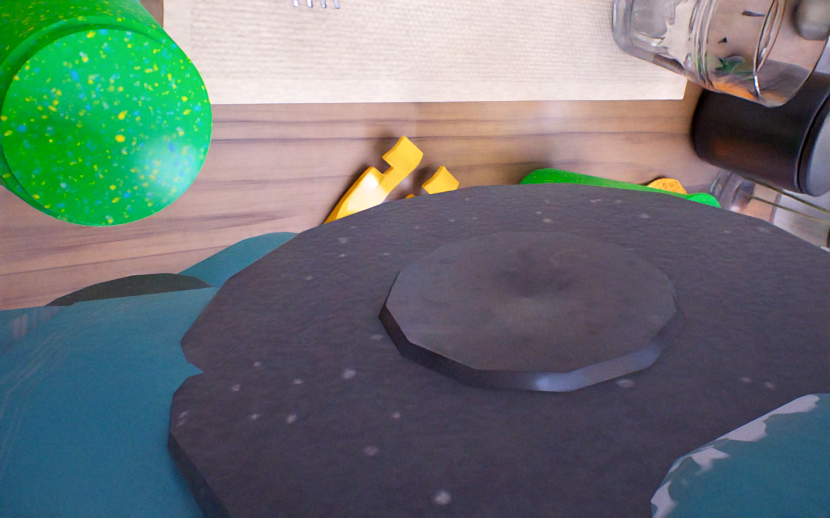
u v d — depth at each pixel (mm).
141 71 156
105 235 271
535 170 422
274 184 310
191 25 261
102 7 156
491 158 394
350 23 303
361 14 305
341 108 317
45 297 266
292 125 305
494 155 394
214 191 293
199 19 262
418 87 340
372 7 307
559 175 403
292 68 294
